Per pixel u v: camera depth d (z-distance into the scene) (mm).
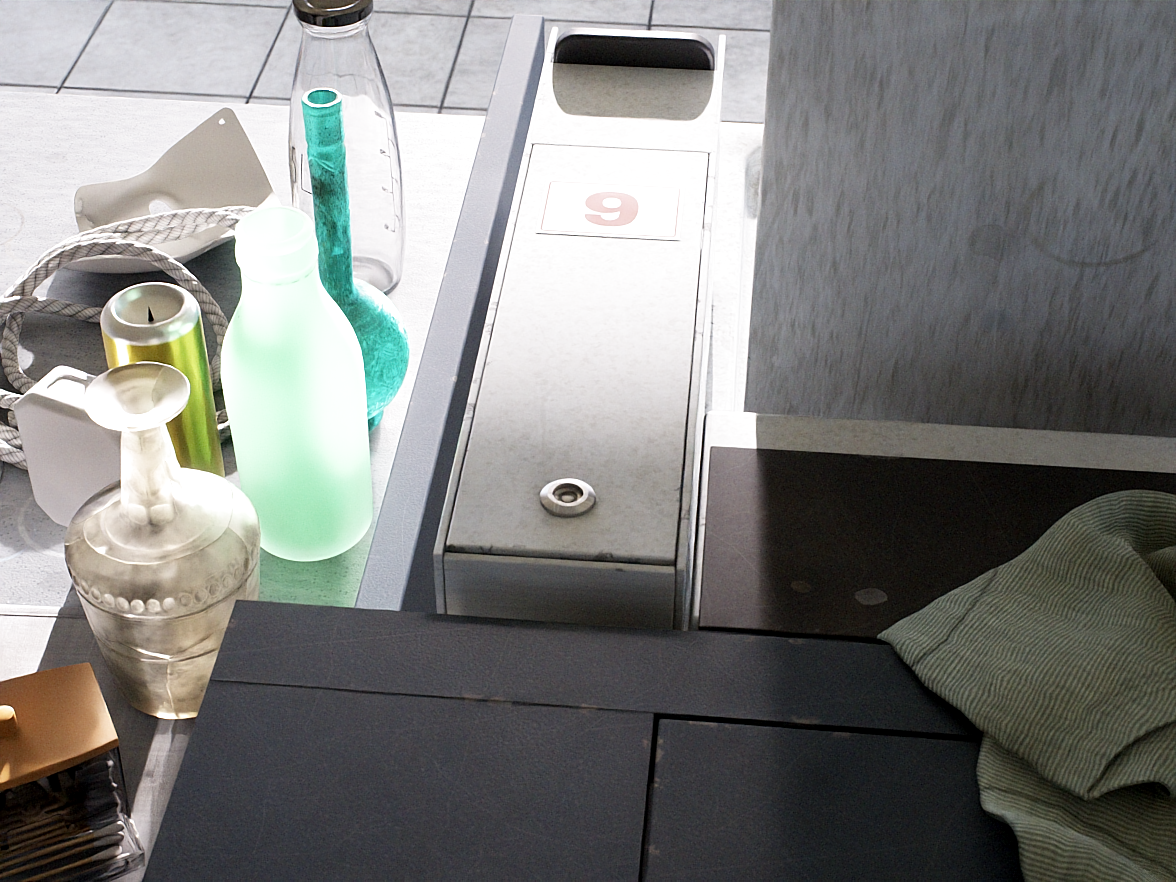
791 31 849
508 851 674
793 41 853
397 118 1464
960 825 684
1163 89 855
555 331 896
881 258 945
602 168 1008
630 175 1003
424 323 1266
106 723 899
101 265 1253
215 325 1231
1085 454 870
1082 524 780
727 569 810
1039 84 859
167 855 672
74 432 1010
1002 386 1005
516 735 715
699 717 724
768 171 910
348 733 716
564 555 780
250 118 1464
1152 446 875
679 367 875
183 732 991
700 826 683
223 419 1177
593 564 777
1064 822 681
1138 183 896
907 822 685
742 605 794
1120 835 677
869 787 697
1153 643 720
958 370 999
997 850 676
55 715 903
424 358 1096
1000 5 829
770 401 1029
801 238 940
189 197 1363
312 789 695
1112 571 757
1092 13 828
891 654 747
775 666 742
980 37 842
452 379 1082
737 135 1428
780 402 1029
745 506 840
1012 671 721
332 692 731
